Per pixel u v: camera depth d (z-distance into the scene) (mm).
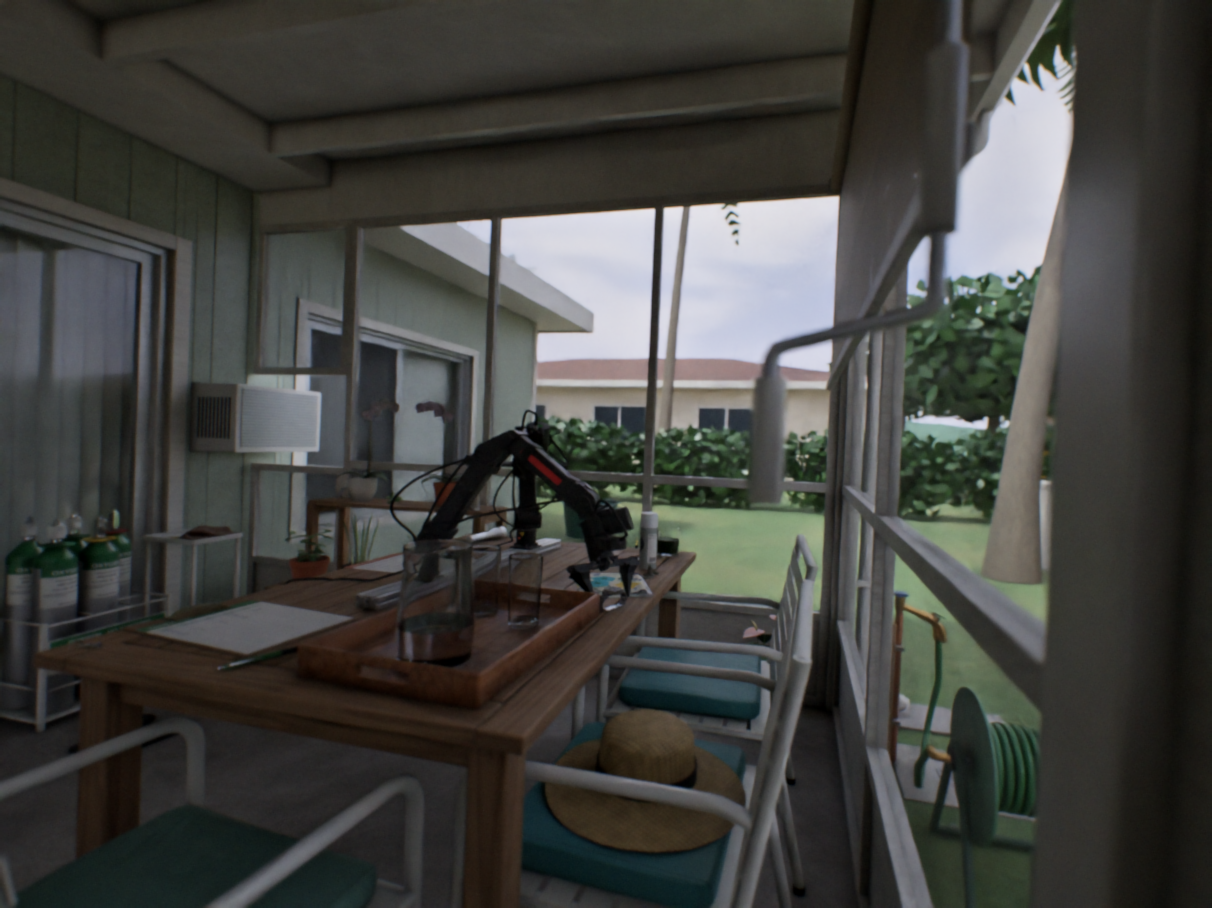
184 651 976
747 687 1496
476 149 2711
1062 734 333
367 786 1716
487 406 2694
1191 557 268
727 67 2080
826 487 2323
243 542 3037
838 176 2123
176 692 872
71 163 2260
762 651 1369
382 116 2435
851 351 1324
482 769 791
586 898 859
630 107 2169
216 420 2713
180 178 2654
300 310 2981
